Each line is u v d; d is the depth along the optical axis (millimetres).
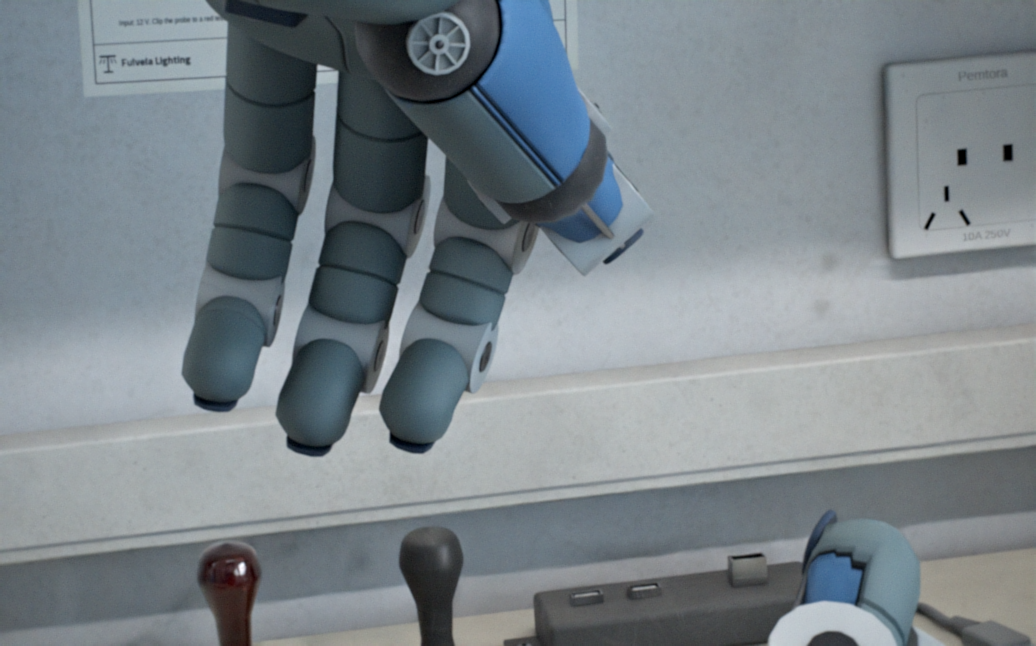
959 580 1236
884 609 621
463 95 749
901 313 1251
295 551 1229
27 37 1157
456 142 768
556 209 803
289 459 1191
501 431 1204
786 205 1230
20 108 1163
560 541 1249
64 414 1197
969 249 1240
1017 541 1287
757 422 1223
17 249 1177
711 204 1224
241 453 1187
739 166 1222
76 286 1185
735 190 1224
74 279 1184
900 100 1218
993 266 1253
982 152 1230
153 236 1185
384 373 1217
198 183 1183
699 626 1169
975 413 1240
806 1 1209
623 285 1226
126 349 1195
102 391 1197
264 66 854
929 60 1220
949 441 1241
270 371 1208
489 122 761
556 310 1223
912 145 1223
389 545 1236
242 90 864
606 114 1206
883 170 1233
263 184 888
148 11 1162
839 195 1233
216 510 1191
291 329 1205
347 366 882
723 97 1213
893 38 1220
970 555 1284
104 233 1181
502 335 1222
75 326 1189
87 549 1186
